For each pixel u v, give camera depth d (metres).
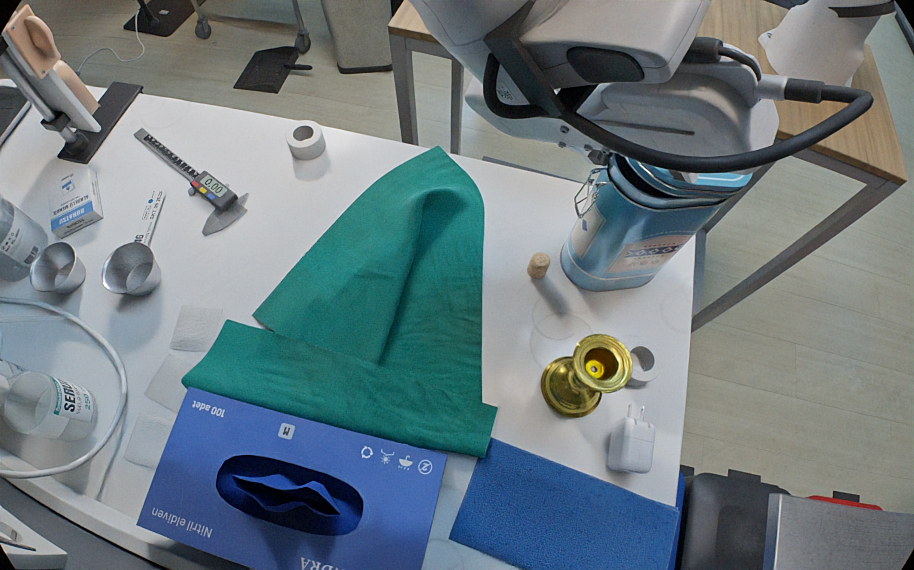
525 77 0.195
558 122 0.262
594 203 0.377
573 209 0.544
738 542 0.842
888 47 2.184
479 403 0.445
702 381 1.372
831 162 0.658
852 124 0.661
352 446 0.364
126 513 0.394
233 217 0.524
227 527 0.336
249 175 0.553
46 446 0.413
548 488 0.413
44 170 0.555
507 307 0.490
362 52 1.774
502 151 1.716
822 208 1.660
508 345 0.473
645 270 0.461
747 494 0.885
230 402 0.376
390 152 0.572
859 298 1.503
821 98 0.168
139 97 0.609
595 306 0.493
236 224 0.524
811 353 1.415
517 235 0.527
